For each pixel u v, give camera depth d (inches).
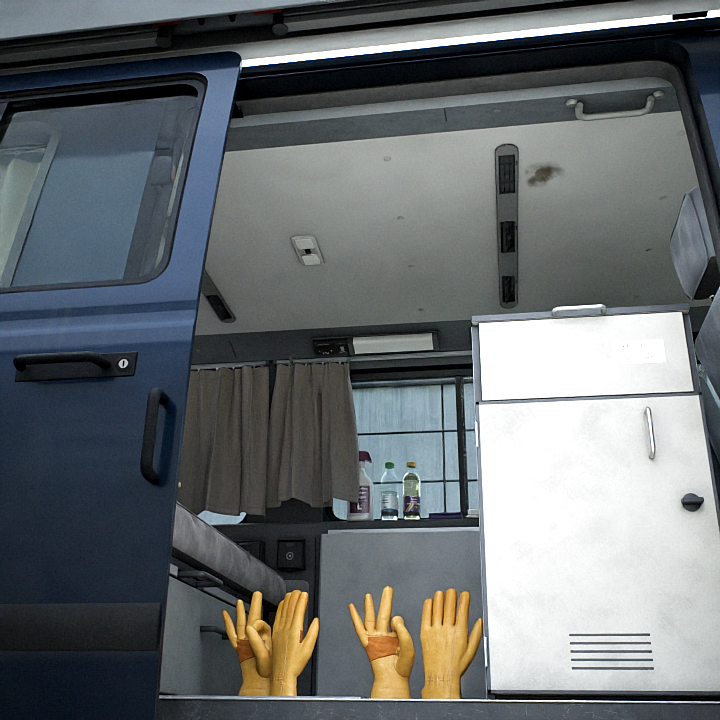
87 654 49.27
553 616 62.26
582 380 69.02
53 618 50.05
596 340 70.17
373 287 113.05
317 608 118.76
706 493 63.96
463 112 79.62
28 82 74.54
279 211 97.16
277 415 125.69
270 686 78.55
